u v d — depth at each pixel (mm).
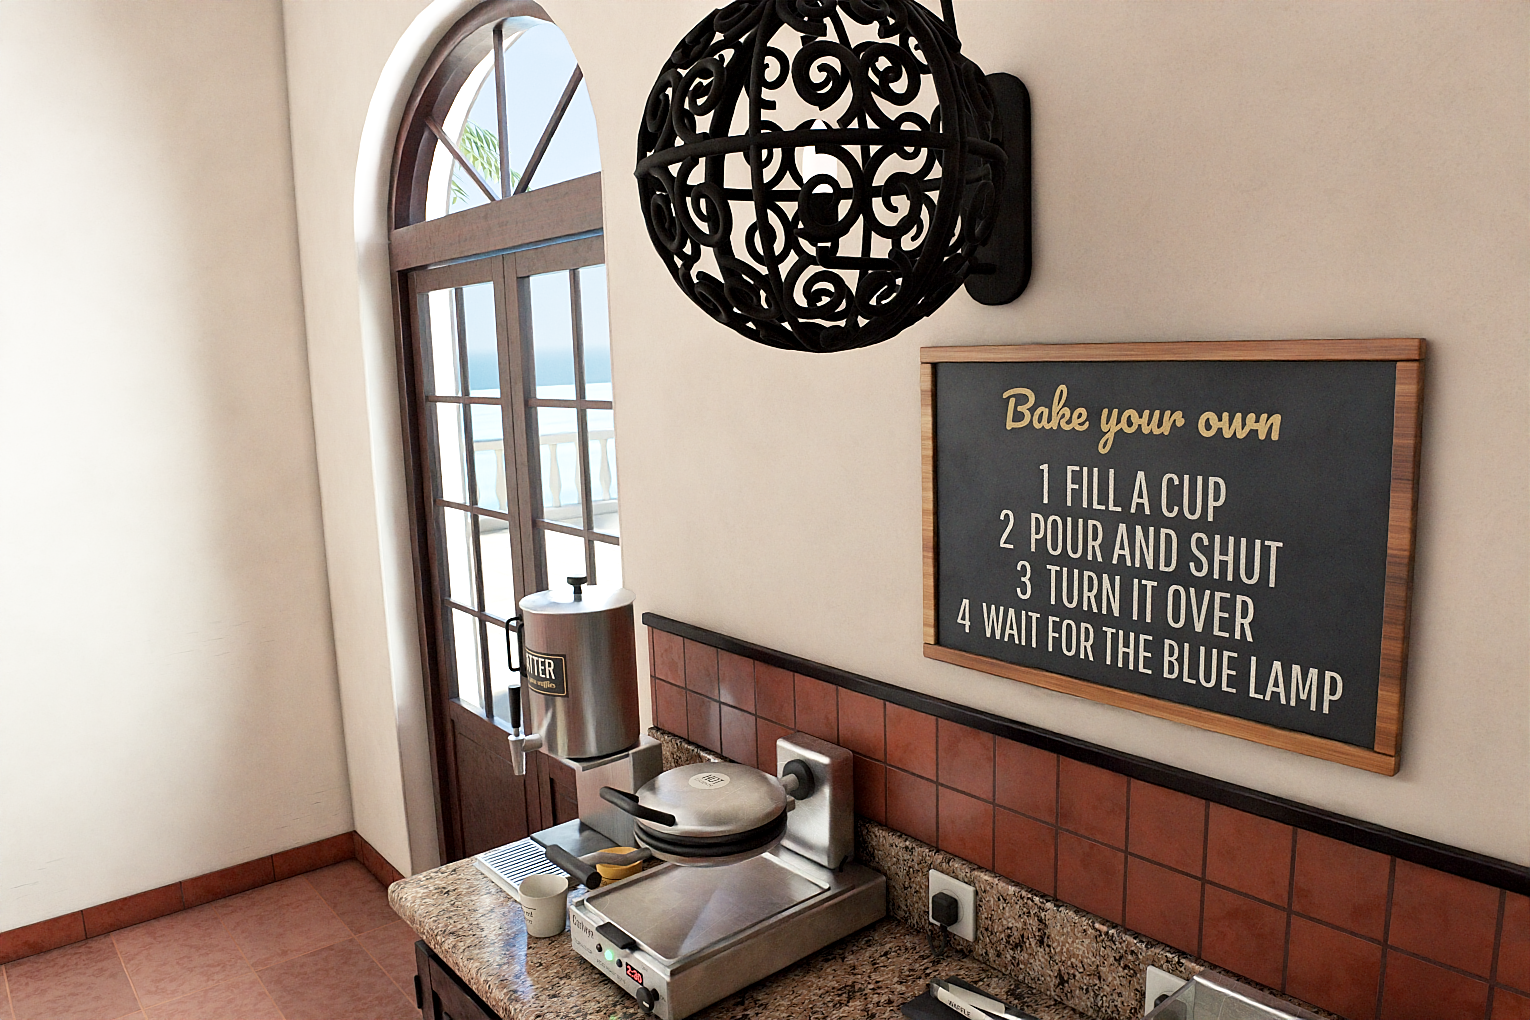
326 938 3308
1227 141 1141
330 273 3341
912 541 1572
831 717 1741
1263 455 1140
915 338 1520
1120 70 1226
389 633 3331
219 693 3520
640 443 2093
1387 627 1053
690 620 2035
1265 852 1193
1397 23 994
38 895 3211
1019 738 1436
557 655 1785
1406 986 1084
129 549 3305
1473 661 1014
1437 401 1013
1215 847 1241
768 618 1853
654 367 2025
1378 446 1047
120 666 3317
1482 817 1022
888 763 1651
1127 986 1341
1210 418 1181
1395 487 1032
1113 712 1342
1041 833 1438
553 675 1793
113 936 3319
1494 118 943
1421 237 1005
